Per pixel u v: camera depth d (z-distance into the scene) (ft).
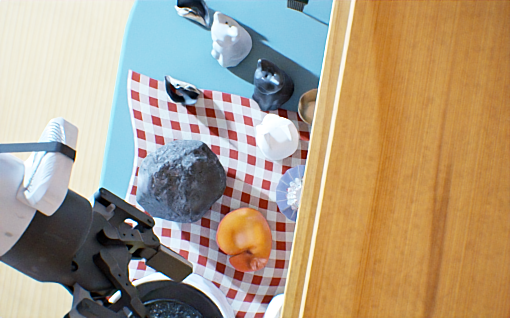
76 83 4.472
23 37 4.489
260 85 3.841
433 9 1.703
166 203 3.945
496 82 1.693
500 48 1.697
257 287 4.126
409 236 1.680
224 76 4.185
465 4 1.702
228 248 4.097
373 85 1.697
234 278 4.130
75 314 2.625
